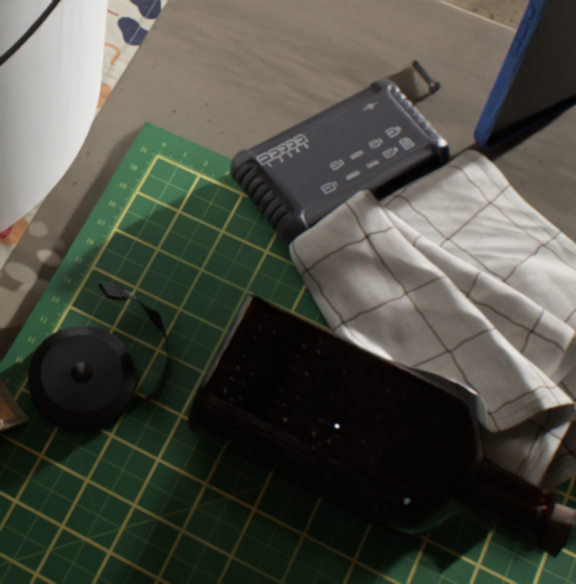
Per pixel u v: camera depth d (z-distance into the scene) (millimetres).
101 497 682
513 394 673
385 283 708
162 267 743
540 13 665
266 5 832
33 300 740
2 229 758
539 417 679
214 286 737
